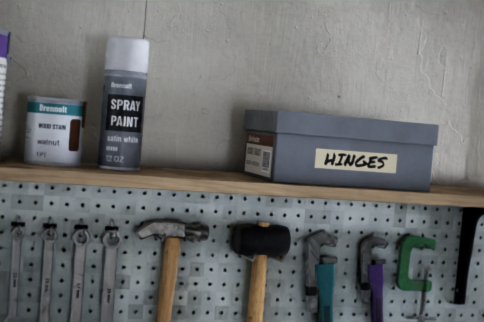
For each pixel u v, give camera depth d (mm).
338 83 1524
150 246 1423
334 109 1526
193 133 1453
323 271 1480
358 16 1526
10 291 1341
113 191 1421
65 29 1379
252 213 1471
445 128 1594
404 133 1332
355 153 1314
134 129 1264
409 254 1534
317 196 1276
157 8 1420
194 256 1446
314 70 1509
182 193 1432
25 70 1365
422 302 1546
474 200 1356
